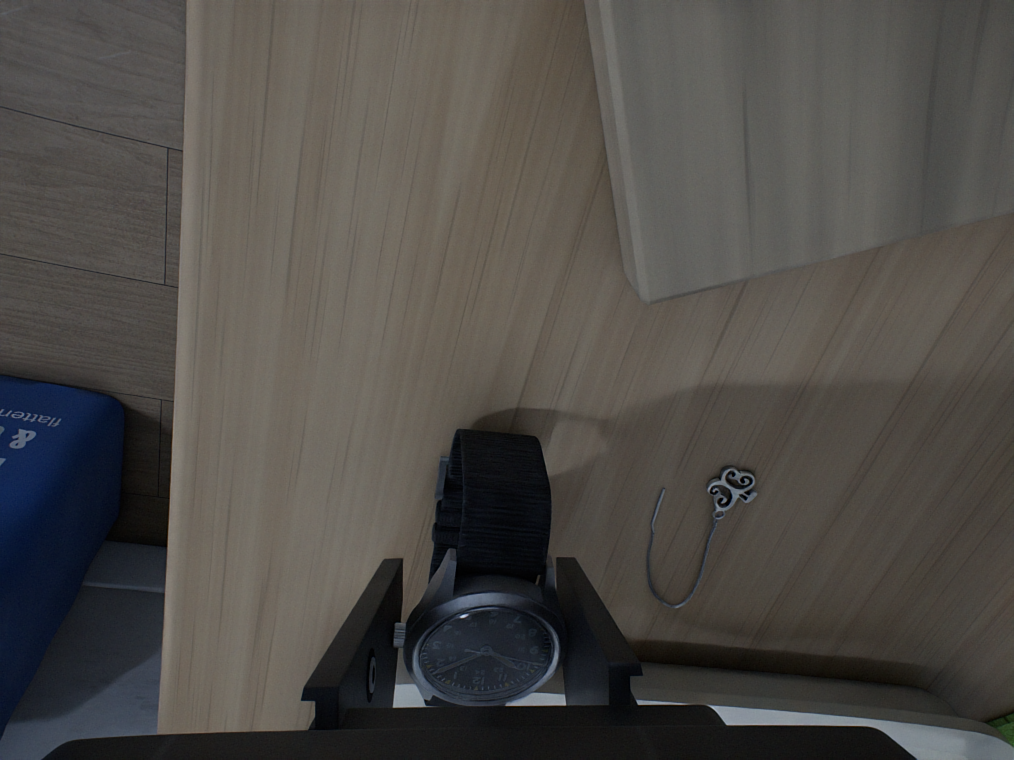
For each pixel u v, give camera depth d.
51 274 1.032
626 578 0.210
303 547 0.194
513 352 0.170
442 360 0.169
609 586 0.211
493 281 0.161
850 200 0.140
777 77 0.127
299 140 0.143
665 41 0.123
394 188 0.149
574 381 0.175
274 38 0.134
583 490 0.193
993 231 0.165
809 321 0.172
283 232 0.151
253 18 0.132
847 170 0.137
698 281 0.145
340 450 0.180
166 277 1.047
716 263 0.144
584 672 0.131
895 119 0.133
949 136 0.135
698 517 0.201
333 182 0.147
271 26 0.133
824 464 0.195
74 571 1.059
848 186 0.138
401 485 0.187
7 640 0.859
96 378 1.117
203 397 0.169
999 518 0.210
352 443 0.179
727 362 0.176
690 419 0.184
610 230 0.157
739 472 0.192
